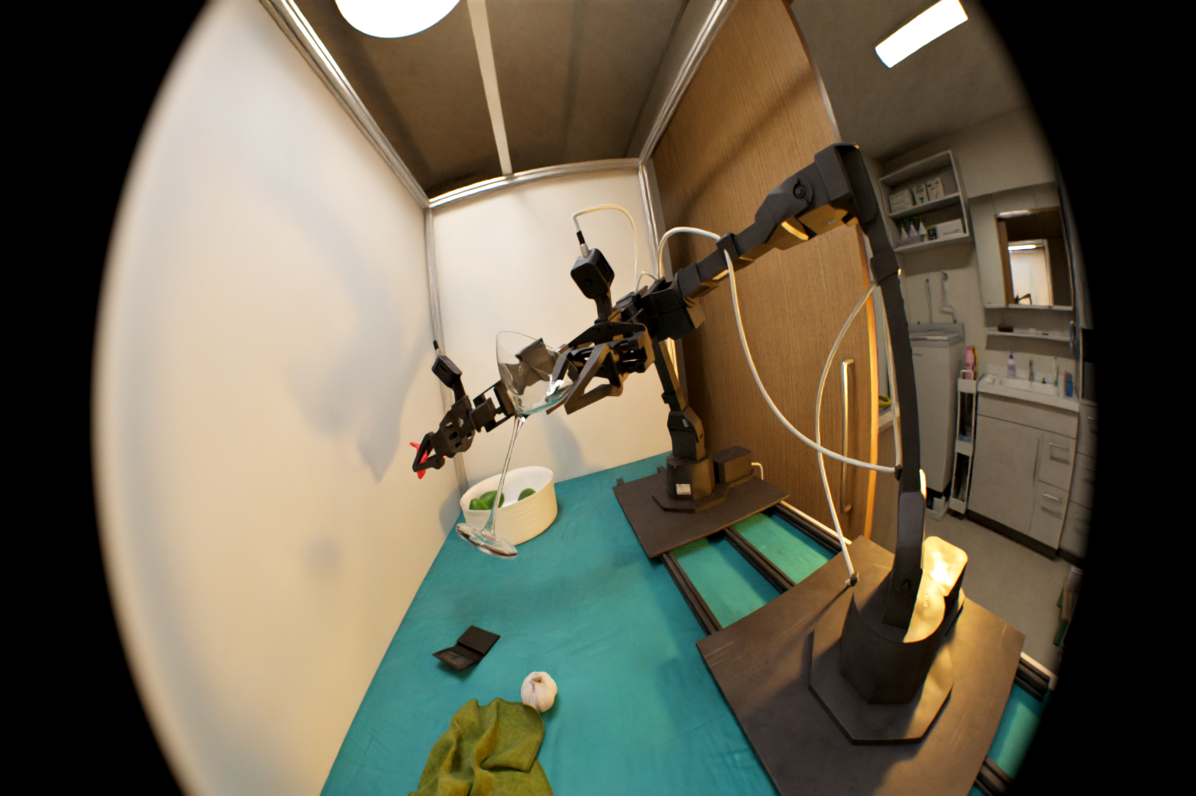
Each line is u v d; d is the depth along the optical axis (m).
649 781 0.236
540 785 0.245
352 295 0.514
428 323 0.992
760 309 0.903
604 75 1.223
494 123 0.729
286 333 0.309
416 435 0.800
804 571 0.446
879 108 0.970
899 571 0.172
